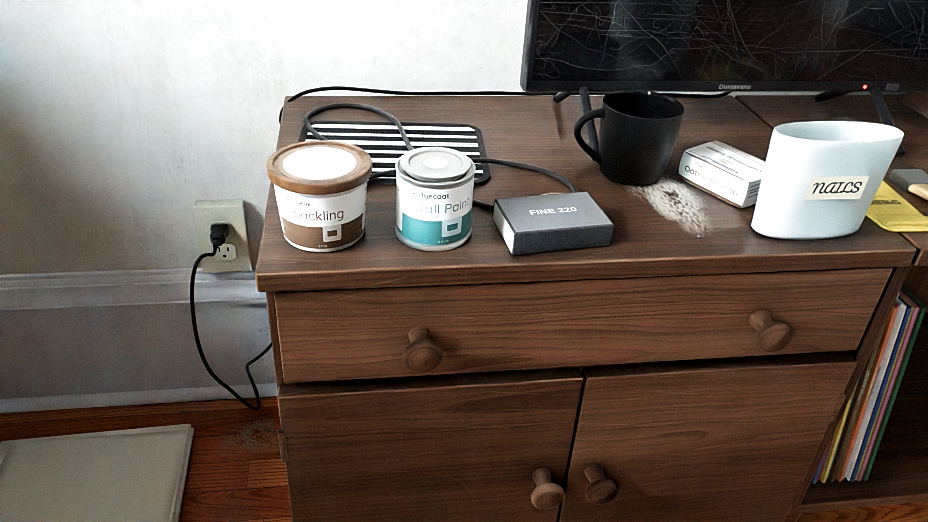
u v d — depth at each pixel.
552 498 0.814
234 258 1.117
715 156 0.814
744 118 1.006
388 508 0.843
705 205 0.787
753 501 0.939
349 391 0.738
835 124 0.715
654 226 0.744
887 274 0.753
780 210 0.715
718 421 0.842
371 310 0.683
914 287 1.347
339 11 0.966
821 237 0.735
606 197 0.791
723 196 0.796
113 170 1.041
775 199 0.710
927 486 1.033
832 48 0.914
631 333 0.747
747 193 0.773
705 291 0.730
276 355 0.721
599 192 0.799
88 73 0.963
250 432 1.204
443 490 0.840
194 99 1.002
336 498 0.821
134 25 0.939
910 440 1.107
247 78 0.997
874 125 0.715
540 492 0.810
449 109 0.976
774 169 0.696
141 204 1.076
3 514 1.015
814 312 0.768
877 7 0.893
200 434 1.195
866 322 0.788
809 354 0.827
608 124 0.788
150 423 1.209
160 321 1.172
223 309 1.177
